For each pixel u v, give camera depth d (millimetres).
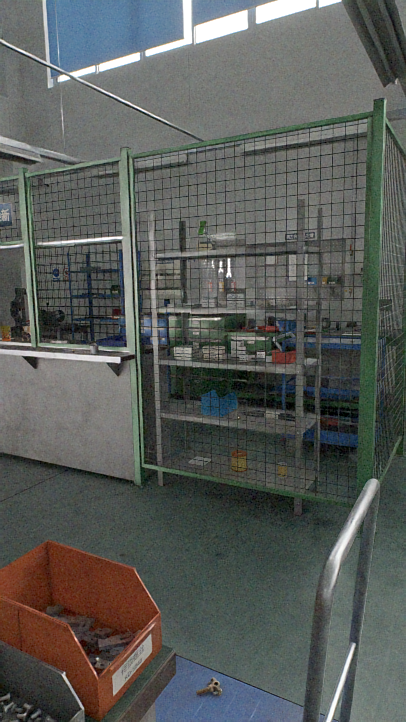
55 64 6724
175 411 3161
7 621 723
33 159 4581
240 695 1418
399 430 3761
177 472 3208
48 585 884
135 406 3281
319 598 764
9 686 700
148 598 778
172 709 1376
